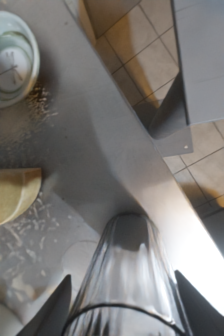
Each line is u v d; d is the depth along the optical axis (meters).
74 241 0.171
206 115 0.193
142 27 0.935
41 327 0.053
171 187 0.143
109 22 0.922
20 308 0.199
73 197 0.166
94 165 0.157
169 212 0.146
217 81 0.186
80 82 0.150
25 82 0.152
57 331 0.063
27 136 0.169
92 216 0.163
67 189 0.166
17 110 0.168
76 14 0.772
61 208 0.170
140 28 0.937
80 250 0.171
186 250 0.146
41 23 0.152
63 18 0.147
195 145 0.944
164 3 0.897
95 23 0.876
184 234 0.145
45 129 0.164
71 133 0.158
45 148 0.166
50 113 0.160
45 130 0.164
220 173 0.932
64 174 0.165
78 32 0.145
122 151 0.149
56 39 0.151
